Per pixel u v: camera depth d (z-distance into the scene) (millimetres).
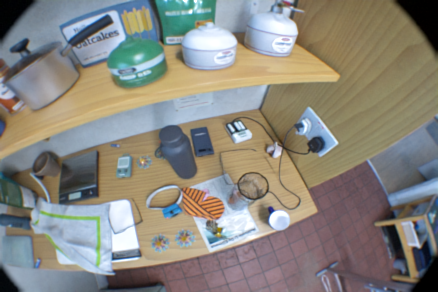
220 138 614
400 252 912
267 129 643
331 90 311
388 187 1345
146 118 562
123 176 508
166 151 343
